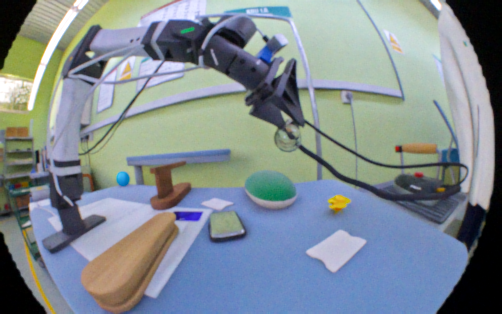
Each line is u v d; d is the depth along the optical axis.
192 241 0.224
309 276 0.122
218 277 0.140
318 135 0.597
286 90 0.195
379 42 0.589
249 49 0.736
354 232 0.181
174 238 0.229
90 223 0.192
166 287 0.110
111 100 0.882
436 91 0.470
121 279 0.073
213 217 0.297
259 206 0.390
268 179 0.391
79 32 1.206
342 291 0.081
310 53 0.689
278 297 0.100
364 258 0.115
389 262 0.083
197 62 0.223
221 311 0.085
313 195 0.414
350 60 0.652
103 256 0.094
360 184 0.212
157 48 0.174
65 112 0.128
